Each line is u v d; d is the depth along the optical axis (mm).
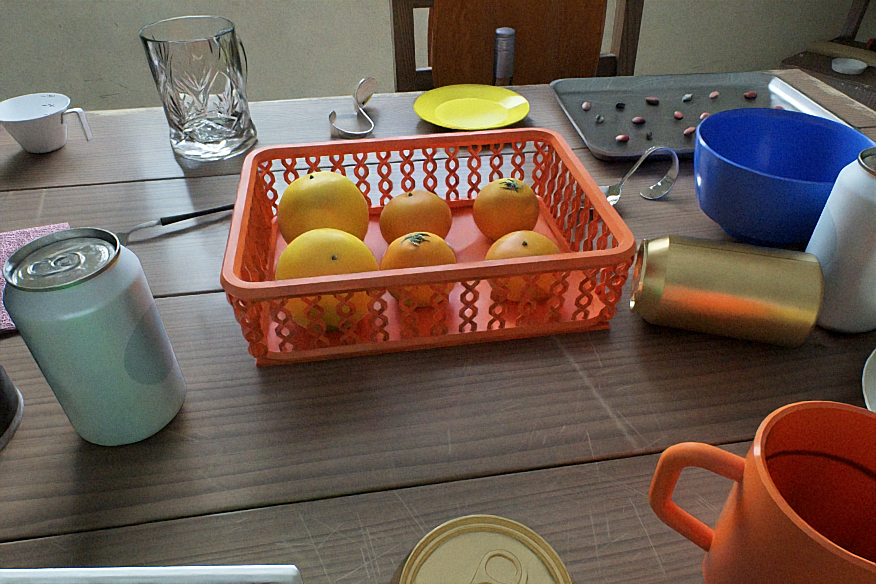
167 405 371
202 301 481
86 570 184
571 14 996
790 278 400
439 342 432
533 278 408
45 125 659
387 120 751
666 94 805
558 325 442
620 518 335
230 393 407
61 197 608
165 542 325
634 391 407
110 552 321
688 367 424
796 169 573
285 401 401
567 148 522
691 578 309
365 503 343
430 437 378
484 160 667
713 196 515
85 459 366
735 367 424
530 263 394
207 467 362
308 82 1904
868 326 434
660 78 817
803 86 835
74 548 323
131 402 349
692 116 749
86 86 1812
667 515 301
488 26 978
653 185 623
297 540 326
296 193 479
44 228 552
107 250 331
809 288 396
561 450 370
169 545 324
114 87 1826
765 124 571
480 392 407
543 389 408
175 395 377
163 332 363
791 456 293
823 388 408
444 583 194
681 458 275
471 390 408
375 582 308
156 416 366
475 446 373
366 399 402
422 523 333
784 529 235
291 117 759
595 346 440
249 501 344
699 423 386
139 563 316
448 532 209
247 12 1757
